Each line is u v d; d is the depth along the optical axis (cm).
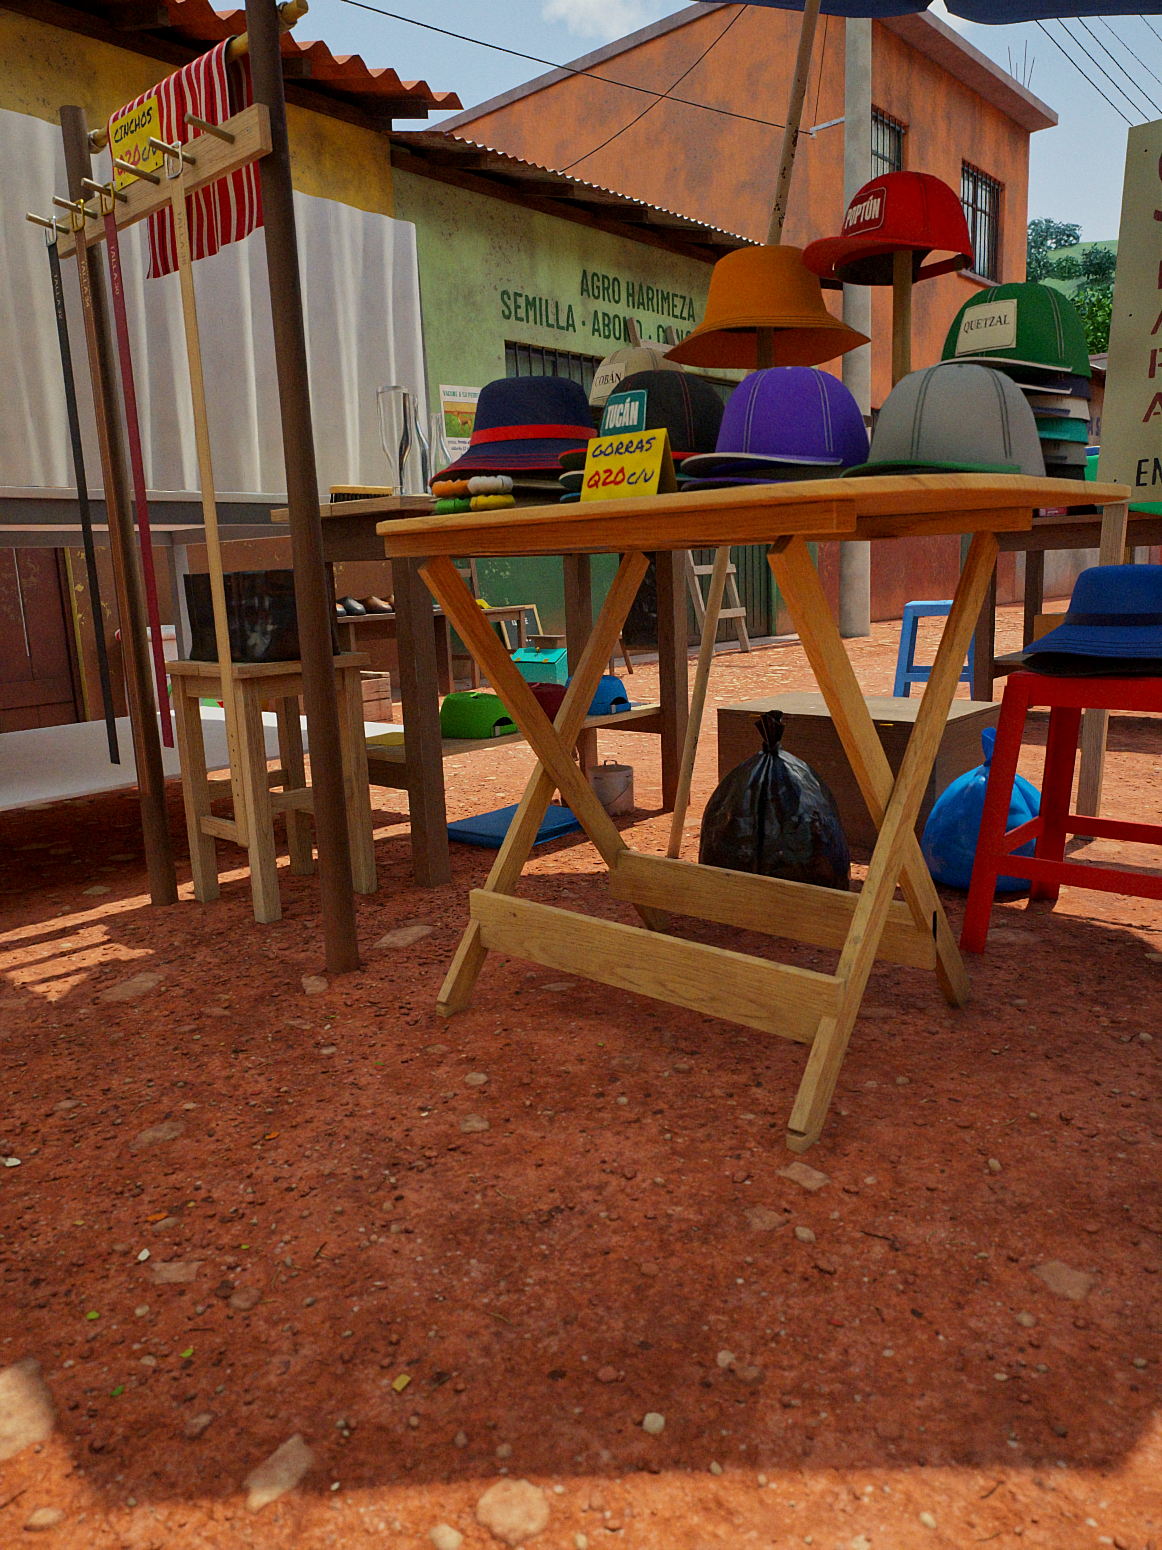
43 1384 88.8
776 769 198.3
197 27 494.5
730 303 148.6
